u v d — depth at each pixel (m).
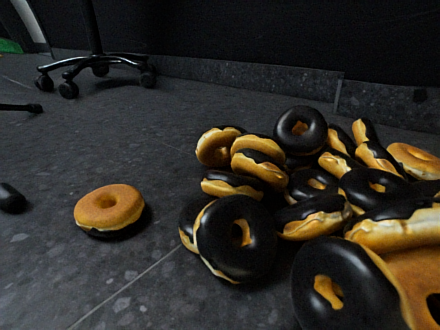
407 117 0.617
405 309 0.169
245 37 0.965
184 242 0.299
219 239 0.251
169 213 0.370
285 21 0.843
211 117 0.745
